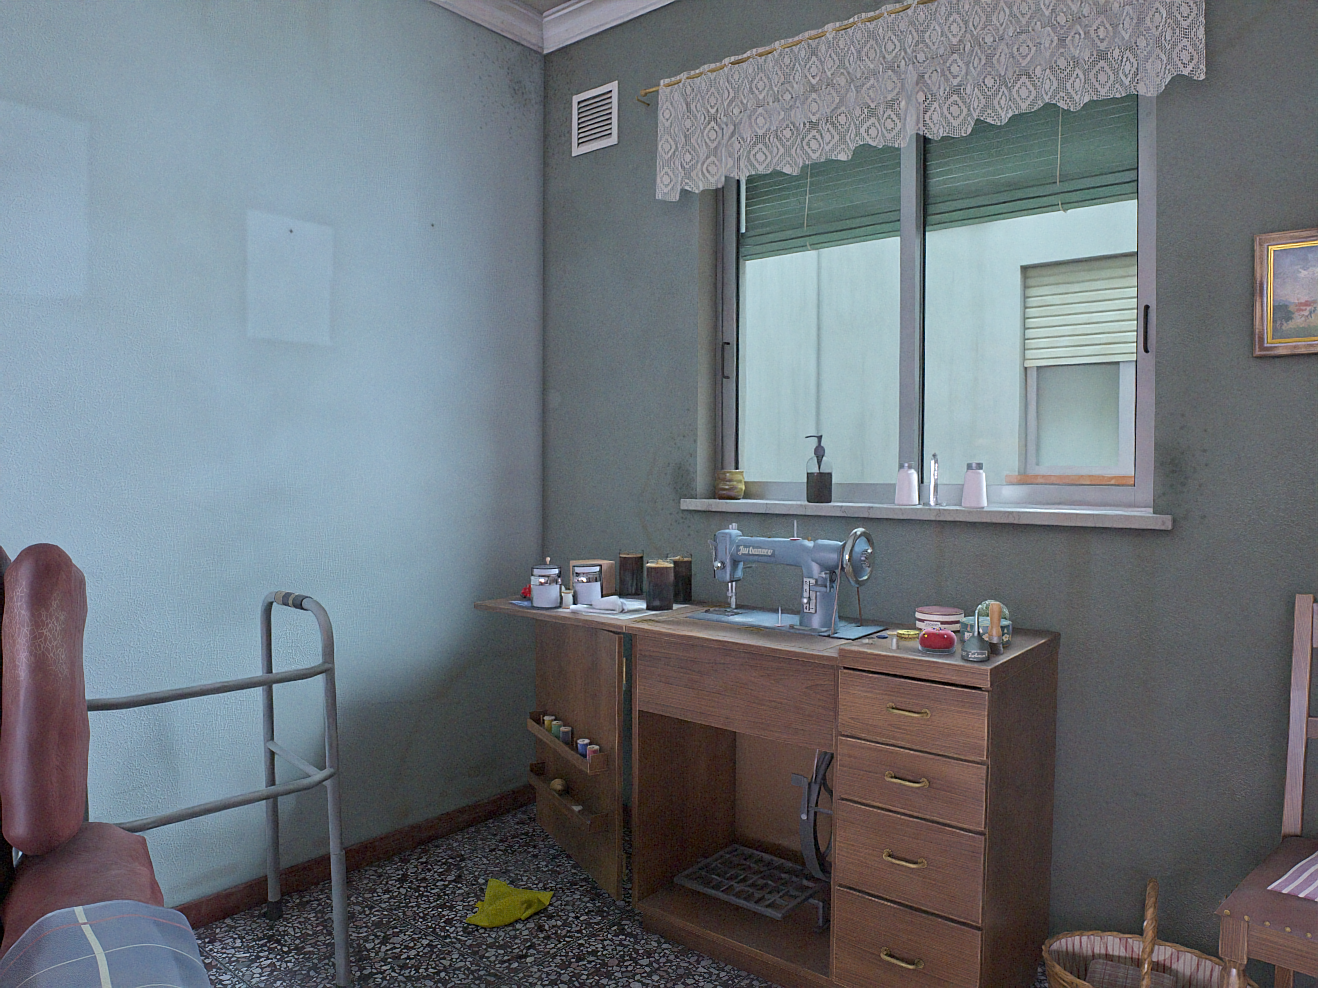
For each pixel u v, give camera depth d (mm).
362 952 2081
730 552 2247
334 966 2019
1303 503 1714
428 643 2709
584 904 2332
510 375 2935
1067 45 2092
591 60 2872
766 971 1979
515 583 2973
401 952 2085
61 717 1159
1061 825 2015
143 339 2063
